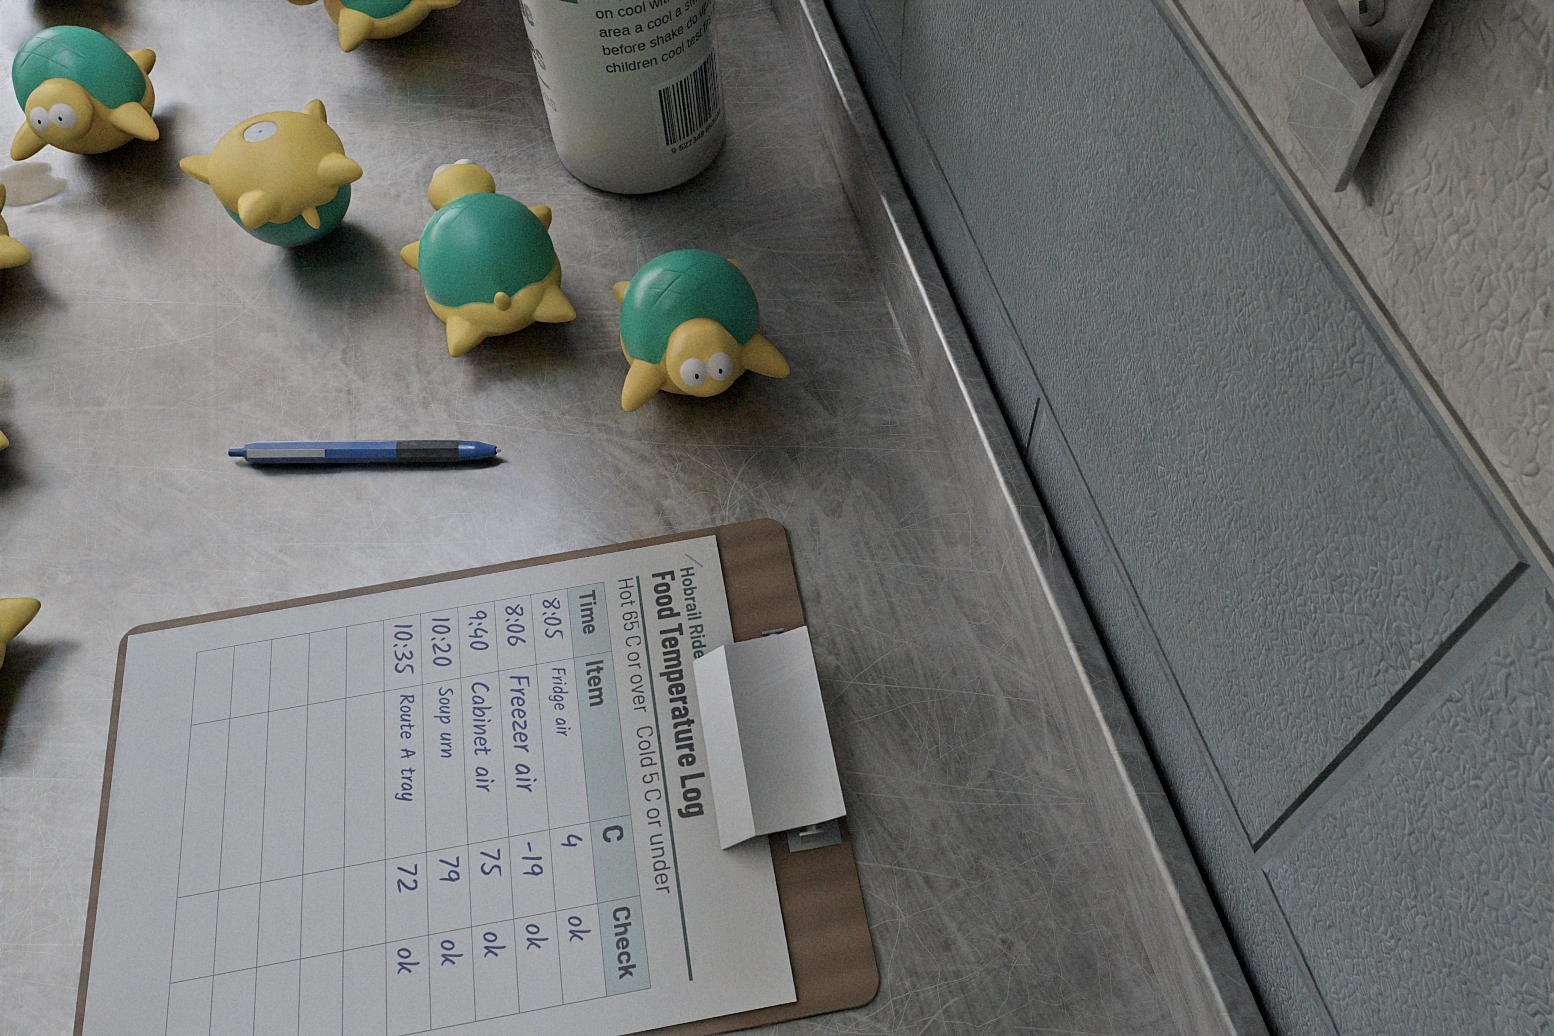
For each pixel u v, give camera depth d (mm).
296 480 636
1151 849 461
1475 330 250
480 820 532
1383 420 288
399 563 607
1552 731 255
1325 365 306
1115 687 494
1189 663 432
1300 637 350
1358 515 307
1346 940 364
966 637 574
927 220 634
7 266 698
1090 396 466
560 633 578
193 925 513
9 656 589
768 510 615
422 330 685
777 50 798
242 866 525
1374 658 315
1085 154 420
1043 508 554
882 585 590
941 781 538
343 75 802
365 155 762
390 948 505
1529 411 240
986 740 547
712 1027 485
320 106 715
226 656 578
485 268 634
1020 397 550
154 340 690
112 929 514
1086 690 495
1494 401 249
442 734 553
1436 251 256
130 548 618
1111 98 390
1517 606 256
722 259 621
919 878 517
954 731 550
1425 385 270
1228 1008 429
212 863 527
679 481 626
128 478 641
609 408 652
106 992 500
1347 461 306
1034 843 522
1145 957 496
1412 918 325
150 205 746
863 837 527
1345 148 267
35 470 646
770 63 792
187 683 572
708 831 525
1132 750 480
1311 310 307
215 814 538
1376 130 266
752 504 617
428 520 620
